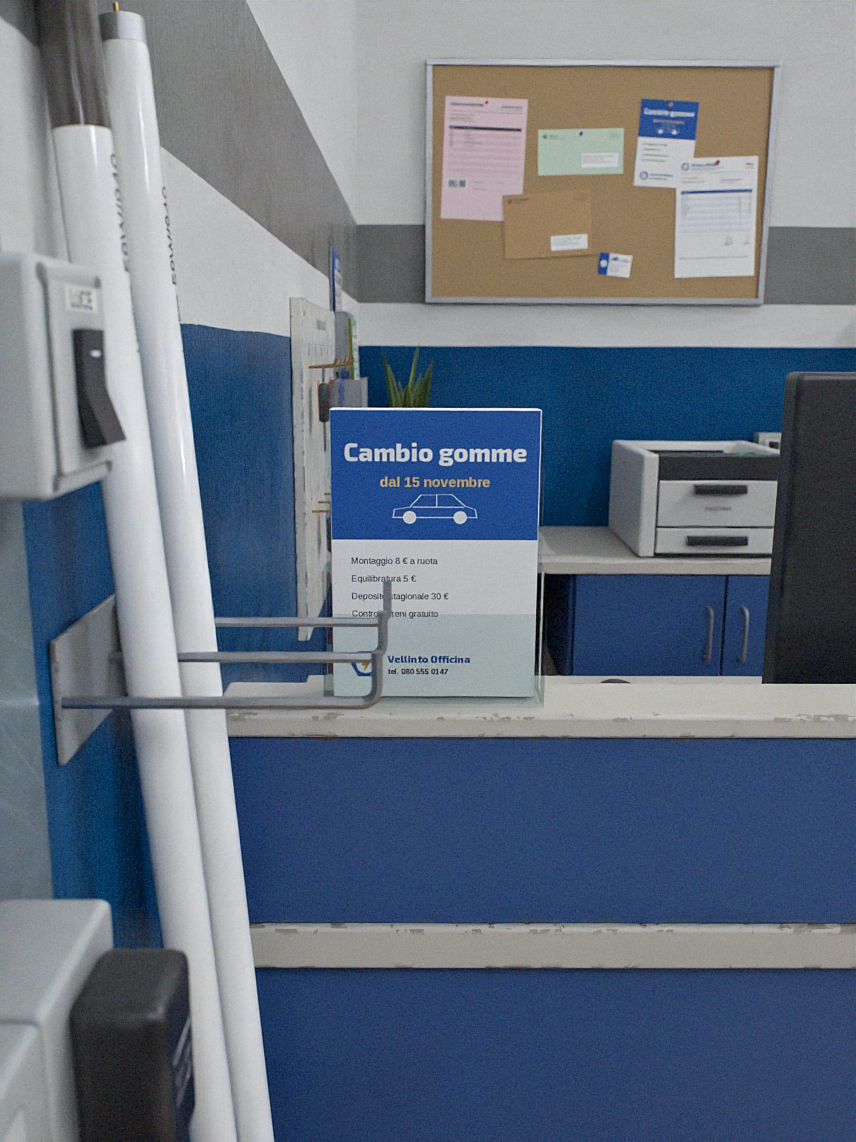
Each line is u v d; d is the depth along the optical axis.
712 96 2.568
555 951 0.754
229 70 0.885
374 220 2.639
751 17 2.540
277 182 1.181
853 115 2.590
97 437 0.361
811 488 0.871
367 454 0.705
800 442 0.862
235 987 0.626
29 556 0.436
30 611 0.437
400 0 2.527
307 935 0.750
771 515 2.331
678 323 2.699
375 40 2.547
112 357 0.456
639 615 2.356
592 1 2.530
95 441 0.361
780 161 2.613
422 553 0.720
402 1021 0.779
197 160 0.760
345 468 0.707
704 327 2.701
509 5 2.531
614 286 2.666
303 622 0.605
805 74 2.569
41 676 0.450
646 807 0.735
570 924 0.755
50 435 0.341
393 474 0.708
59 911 0.384
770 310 2.693
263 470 1.084
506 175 2.605
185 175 0.722
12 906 0.387
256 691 0.761
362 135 2.594
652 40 2.550
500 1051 0.785
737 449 2.639
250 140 0.994
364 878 0.746
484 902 0.750
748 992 0.775
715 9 2.536
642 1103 0.796
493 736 0.718
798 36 2.550
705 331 2.704
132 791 0.594
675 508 2.326
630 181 2.610
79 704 0.463
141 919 0.614
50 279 0.335
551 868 0.745
